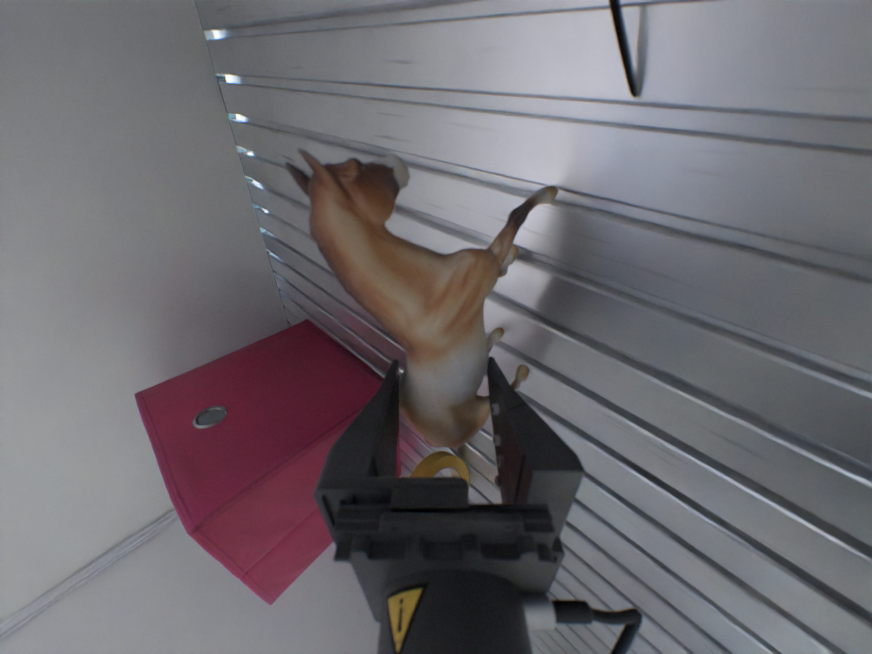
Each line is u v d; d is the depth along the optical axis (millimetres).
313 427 388
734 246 149
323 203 107
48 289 401
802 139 125
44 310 407
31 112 329
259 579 400
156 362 538
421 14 208
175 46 382
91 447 526
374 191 115
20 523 502
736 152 131
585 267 195
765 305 146
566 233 194
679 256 160
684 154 142
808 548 178
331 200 107
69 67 333
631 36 138
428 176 249
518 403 146
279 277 608
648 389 201
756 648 231
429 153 238
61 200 373
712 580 231
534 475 116
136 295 472
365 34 231
